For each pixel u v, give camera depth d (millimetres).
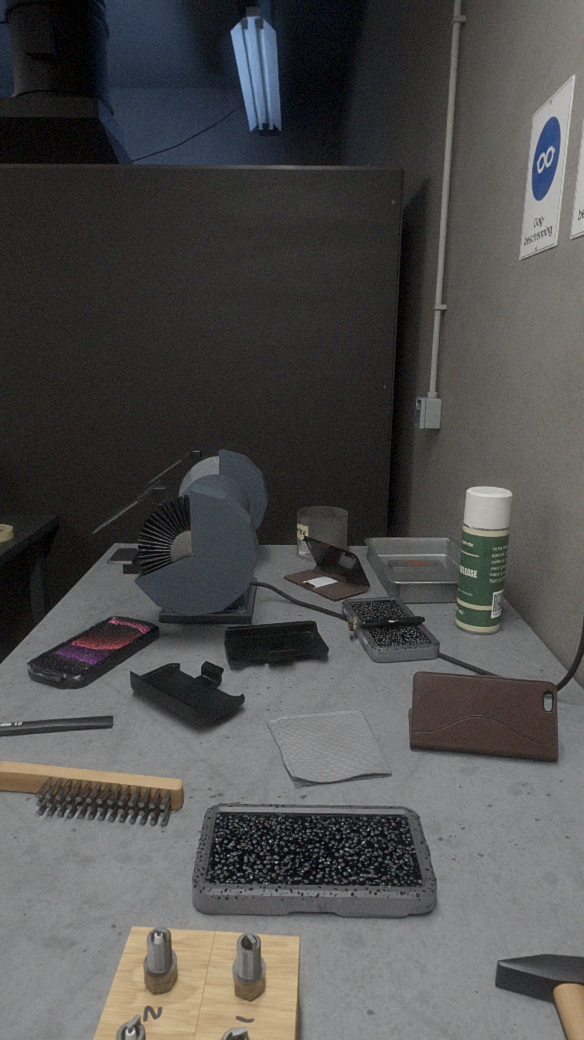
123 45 4538
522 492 1026
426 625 961
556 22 911
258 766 630
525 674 816
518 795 592
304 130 5331
